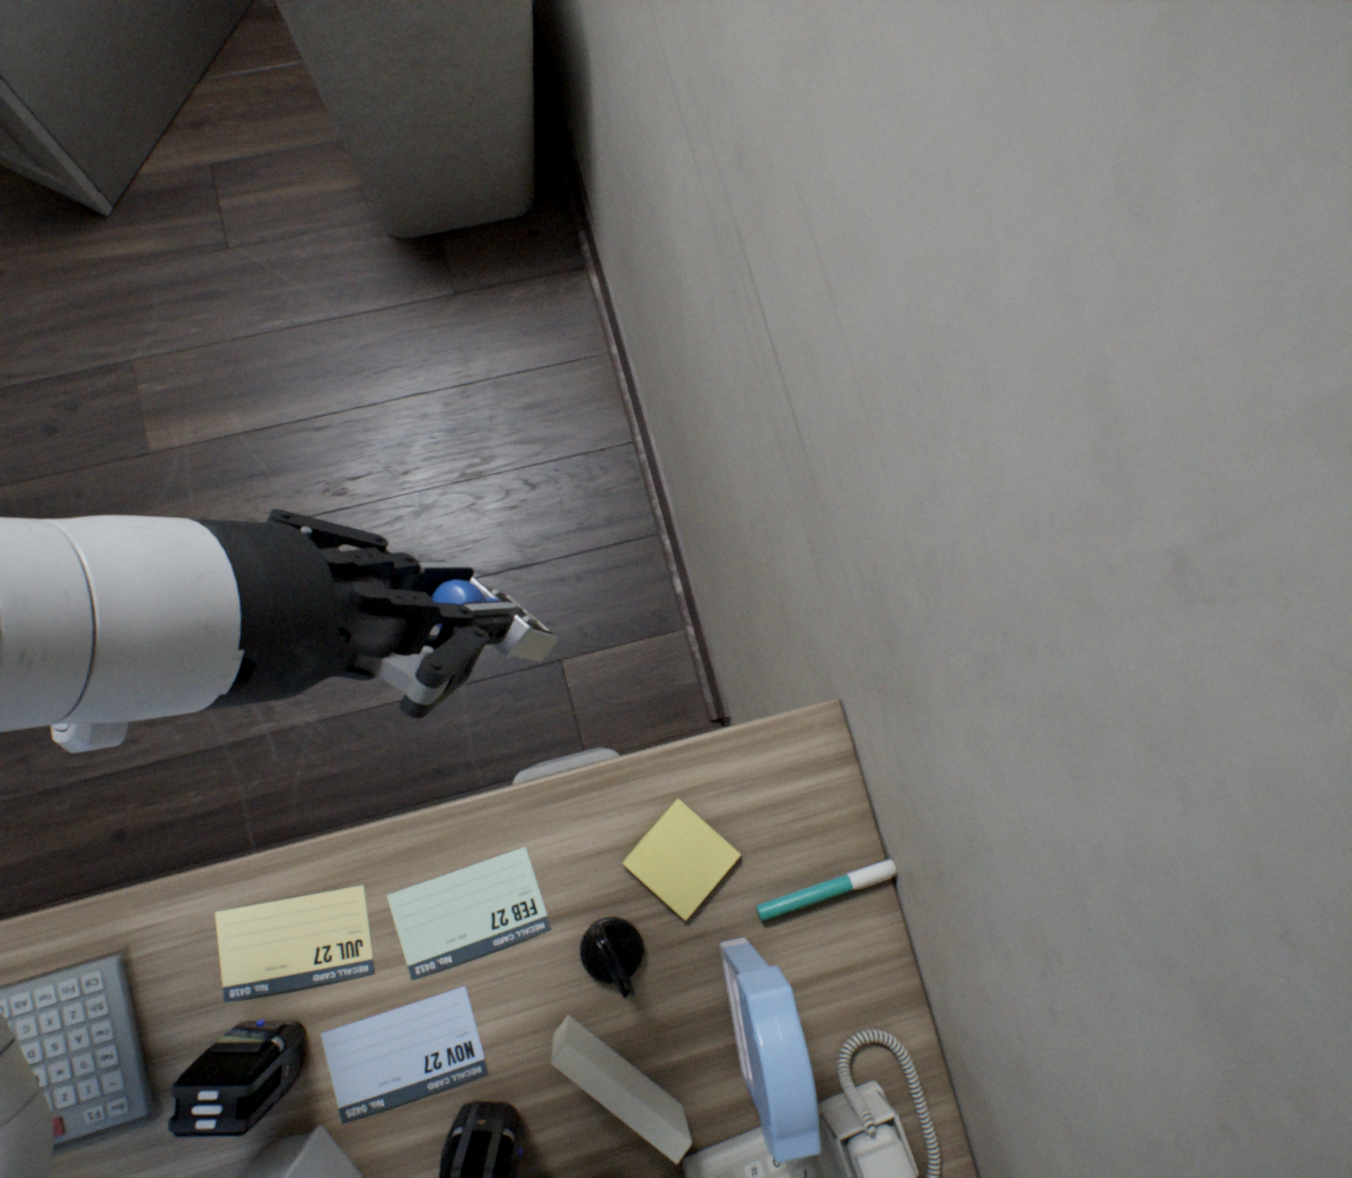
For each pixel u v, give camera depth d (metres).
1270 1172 0.394
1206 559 0.343
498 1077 0.774
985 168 0.420
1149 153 0.320
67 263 1.639
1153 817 0.416
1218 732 0.359
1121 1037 0.494
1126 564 0.391
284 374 1.638
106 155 1.588
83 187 1.572
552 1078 0.777
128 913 0.771
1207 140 0.295
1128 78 0.321
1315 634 0.301
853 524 0.711
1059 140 0.365
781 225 0.702
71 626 0.278
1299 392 0.284
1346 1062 0.334
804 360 0.728
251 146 1.705
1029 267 0.406
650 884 0.801
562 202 1.738
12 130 1.475
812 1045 0.799
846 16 0.515
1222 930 0.387
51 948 0.762
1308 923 0.336
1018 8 0.369
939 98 0.443
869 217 0.550
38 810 1.483
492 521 1.625
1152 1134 0.486
